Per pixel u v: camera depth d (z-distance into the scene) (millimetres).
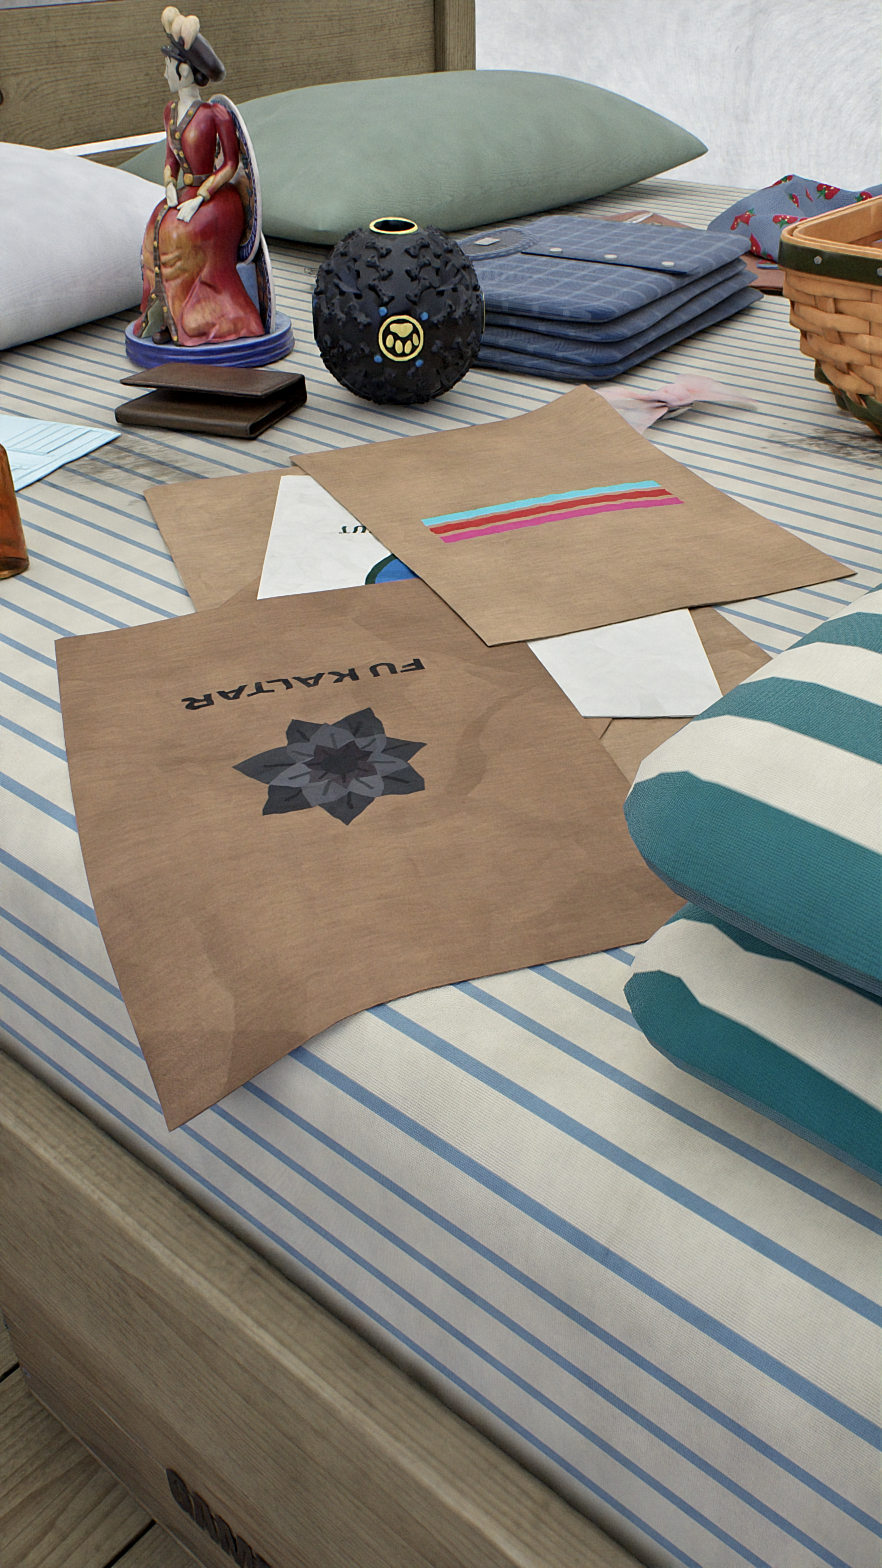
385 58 1697
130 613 660
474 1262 411
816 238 839
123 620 654
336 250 859
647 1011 371
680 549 707
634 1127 386
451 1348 447
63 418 905
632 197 1513
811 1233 355
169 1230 512
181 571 693
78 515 763
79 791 527
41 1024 570
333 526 733
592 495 762
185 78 914
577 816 505
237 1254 502
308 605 648
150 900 481
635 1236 368
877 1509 331
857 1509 337
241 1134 484
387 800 515
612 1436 402
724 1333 350
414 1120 410
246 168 945
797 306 826
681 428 871
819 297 801
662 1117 388
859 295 783
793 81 1627
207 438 869
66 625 650
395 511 746
